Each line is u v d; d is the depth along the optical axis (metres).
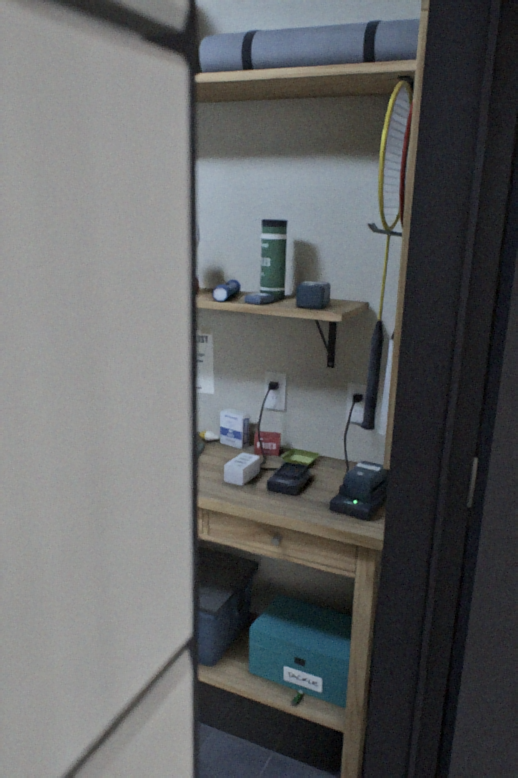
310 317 1.601
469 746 1.200
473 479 1.078
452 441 1.084
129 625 0.148
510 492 1.060
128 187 0.126
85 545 0.129
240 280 1.925
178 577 0.166
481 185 0.971
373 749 1.306
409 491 1.138
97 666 0.139
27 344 0.107
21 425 0.109
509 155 0.945
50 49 0.103
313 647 1.745
